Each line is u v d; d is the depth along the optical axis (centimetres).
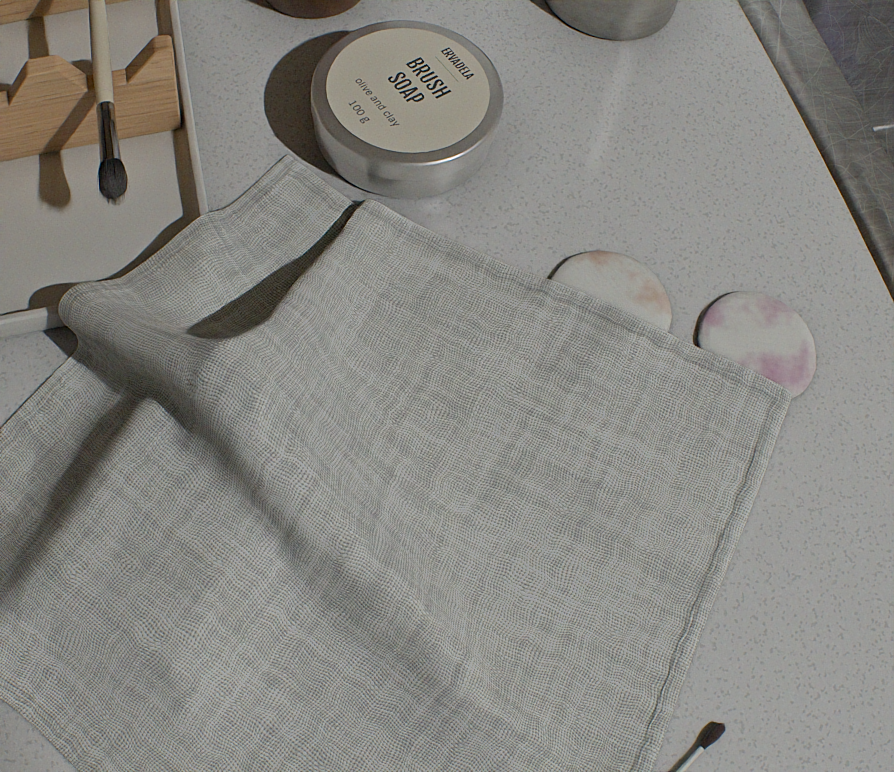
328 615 44.1
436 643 43.1
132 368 46.0
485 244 53.7
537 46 59.4
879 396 52.5
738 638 46.8
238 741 42.3
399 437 48.4
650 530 48.3
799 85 59.9
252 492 43.6
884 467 51.0
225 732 42.2
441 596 44.9
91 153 53.1
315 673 44.0
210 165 54.0
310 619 44.2
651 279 53.4
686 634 46.5
